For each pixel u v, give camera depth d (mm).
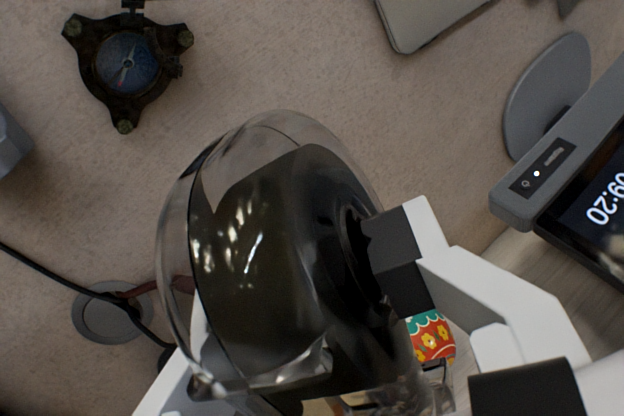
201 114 308
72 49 243
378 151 407
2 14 210
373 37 346
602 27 510
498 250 583
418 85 393
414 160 436
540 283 509
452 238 536
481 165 498
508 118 471
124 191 306
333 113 363
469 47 403
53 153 267
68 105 258
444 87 411
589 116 380
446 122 434
